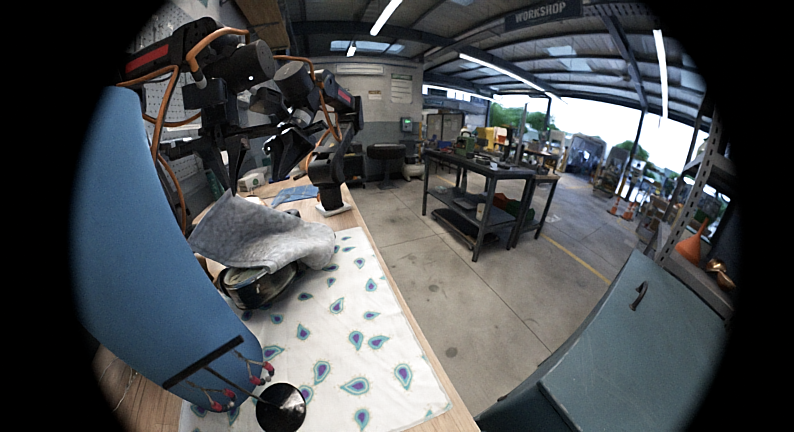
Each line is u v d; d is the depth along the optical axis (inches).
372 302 10.24
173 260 3.14
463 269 65.06
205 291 4.36
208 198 23.85
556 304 49.94
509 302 52.26
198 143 5.87
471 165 56.93
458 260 69.17
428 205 110.77
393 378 6.85
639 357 6.12
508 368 35.76
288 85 9.33
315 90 11.24
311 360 7.19
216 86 4.16
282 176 10.84
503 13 89.51
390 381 6.73
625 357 6.53
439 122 186.89
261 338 7.65
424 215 99.26
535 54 149.91
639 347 6.65
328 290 10.78
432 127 201.44
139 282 2.00
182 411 3.41
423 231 85.96
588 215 114.66
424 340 8.42
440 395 6.23
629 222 112.67
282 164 10.52
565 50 117.95
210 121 5.88
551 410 6.20
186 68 4.29
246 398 5.01
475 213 70.63
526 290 55.89
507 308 50.46
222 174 7.37
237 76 5.76
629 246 78.54
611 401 4.88
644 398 4.05
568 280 58.45
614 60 83.52
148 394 2.99
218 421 3.86
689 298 7.98
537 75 216.91
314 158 16.76
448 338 43.62
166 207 3.12
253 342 6.54
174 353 2.70
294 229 12.81
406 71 111.31
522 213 68.08
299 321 8.84
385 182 136.87
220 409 3.04
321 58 86.73
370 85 109.20
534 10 43.38
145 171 2.16
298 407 5.26
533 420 7.25
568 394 6.03
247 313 8.73
